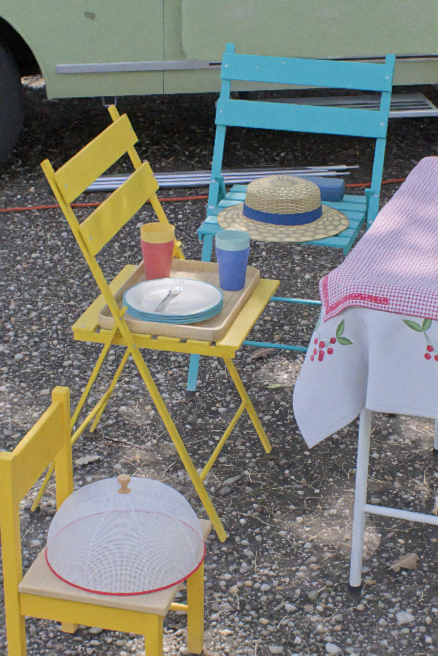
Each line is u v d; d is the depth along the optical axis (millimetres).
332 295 2873
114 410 3964
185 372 4176
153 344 3253
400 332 2830
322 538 3398
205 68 5327
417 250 3016
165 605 2670
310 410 2935
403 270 2922
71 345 4330
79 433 3561
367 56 5378
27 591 2724
